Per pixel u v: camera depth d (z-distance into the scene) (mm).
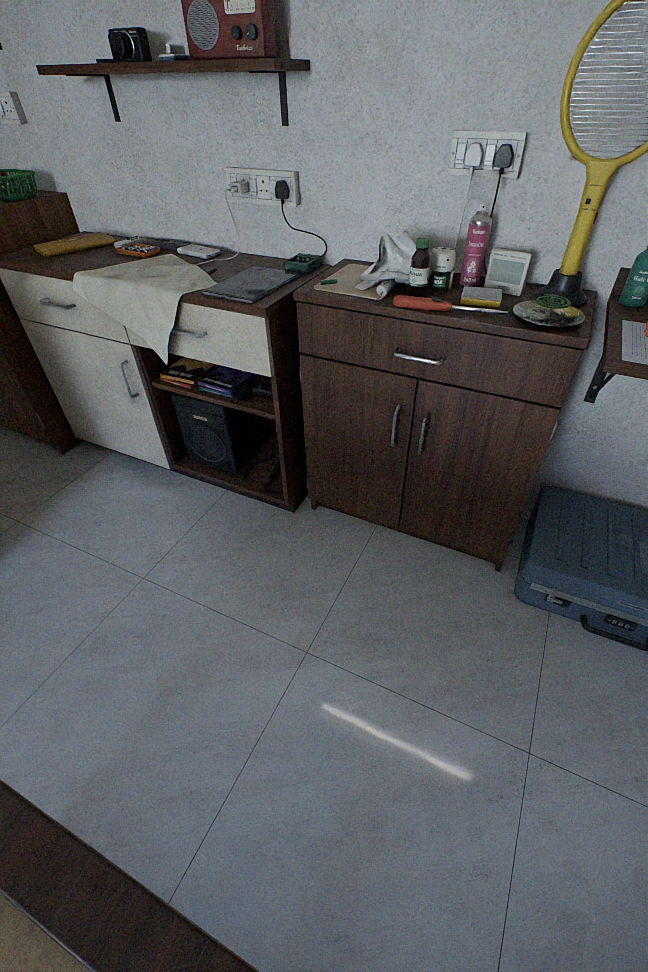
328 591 1439
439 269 1121
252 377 1531
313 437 1455
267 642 1311
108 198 1618
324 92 1147
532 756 1086
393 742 1111
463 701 1182
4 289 1584
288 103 1196
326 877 925
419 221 1231
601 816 997
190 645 1307
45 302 1445
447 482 1330
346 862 943
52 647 1307
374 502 1515
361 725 1141
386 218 1262
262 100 1218
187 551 1567
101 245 1564
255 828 987
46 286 1443
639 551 1299
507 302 1097
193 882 922
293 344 1324
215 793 1036
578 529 1368
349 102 1137
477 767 1070
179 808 1015
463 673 1238
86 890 415
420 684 1217
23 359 1709
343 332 1179
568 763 1074
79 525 1663
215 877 927
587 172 942
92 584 1468
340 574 1488
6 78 1506
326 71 1119
